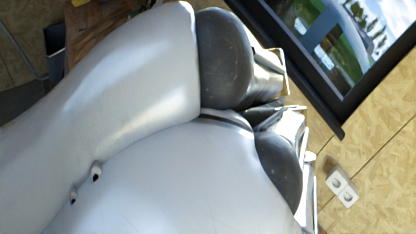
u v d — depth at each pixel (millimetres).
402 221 933
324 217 961
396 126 737
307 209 68
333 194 898
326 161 828
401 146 771
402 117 719
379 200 892
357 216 941
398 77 655
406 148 772
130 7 369
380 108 712
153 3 438
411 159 791
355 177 851
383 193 874
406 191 859
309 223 62
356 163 821
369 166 822
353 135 769
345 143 786
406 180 835
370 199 893
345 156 811
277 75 61
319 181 874
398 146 772
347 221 960
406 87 667
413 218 920
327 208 935
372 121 737
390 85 670
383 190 867
